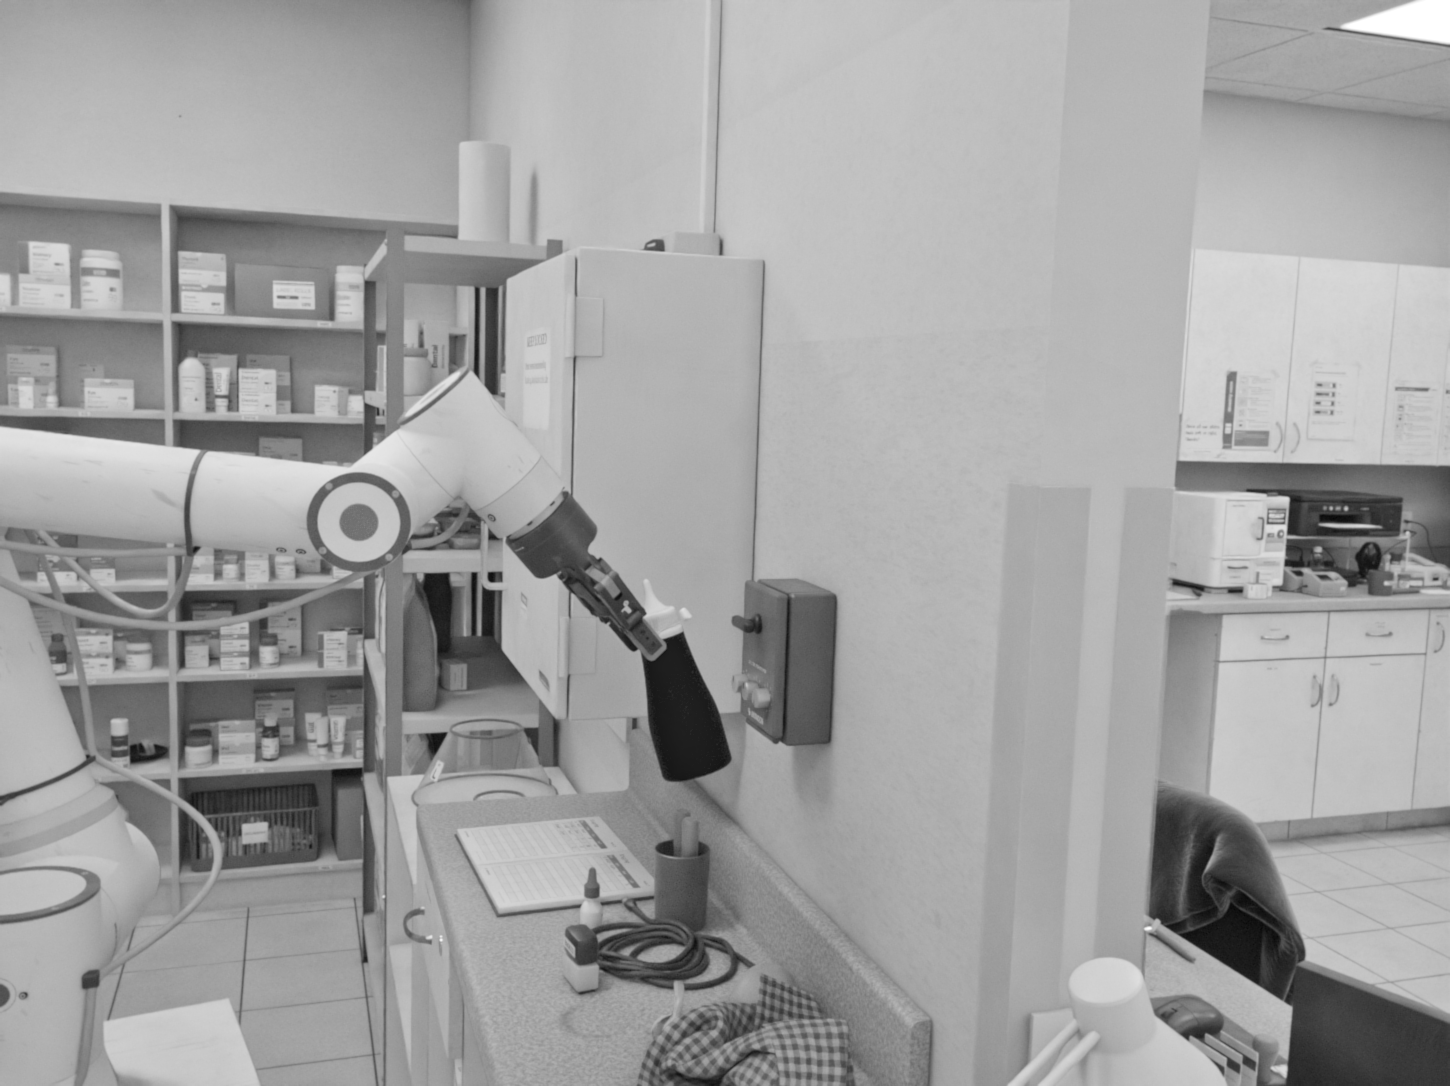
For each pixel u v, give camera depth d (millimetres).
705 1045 1225
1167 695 4757
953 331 1117
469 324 3858
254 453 3775
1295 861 4585
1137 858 1059
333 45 3940
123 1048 1235
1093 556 1012
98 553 1020
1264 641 4546
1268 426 4787
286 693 4022
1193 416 4682
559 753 2769
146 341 3859
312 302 3742
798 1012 1323
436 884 1727
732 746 1682
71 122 3746
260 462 1040
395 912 2625
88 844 1161
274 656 3844
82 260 3557
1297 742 4644
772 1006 1308
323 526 1025
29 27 3686
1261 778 4613
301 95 3928
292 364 3994
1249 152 5006
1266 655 4556
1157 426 1017
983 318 1069
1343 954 3817
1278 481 5232
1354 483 5353
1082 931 1051
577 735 2594
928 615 1163
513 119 3293
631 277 1509
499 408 1169
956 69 1111
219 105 3861
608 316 1506
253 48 3872
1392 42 4192
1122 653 1031
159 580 3751
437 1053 2045
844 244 1336
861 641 1300
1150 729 1048
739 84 1644
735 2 1657
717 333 1549
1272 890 1987
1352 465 5339
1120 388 1002
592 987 1402
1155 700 1047
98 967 1076
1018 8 1016
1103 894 1053
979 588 1077
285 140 3929
